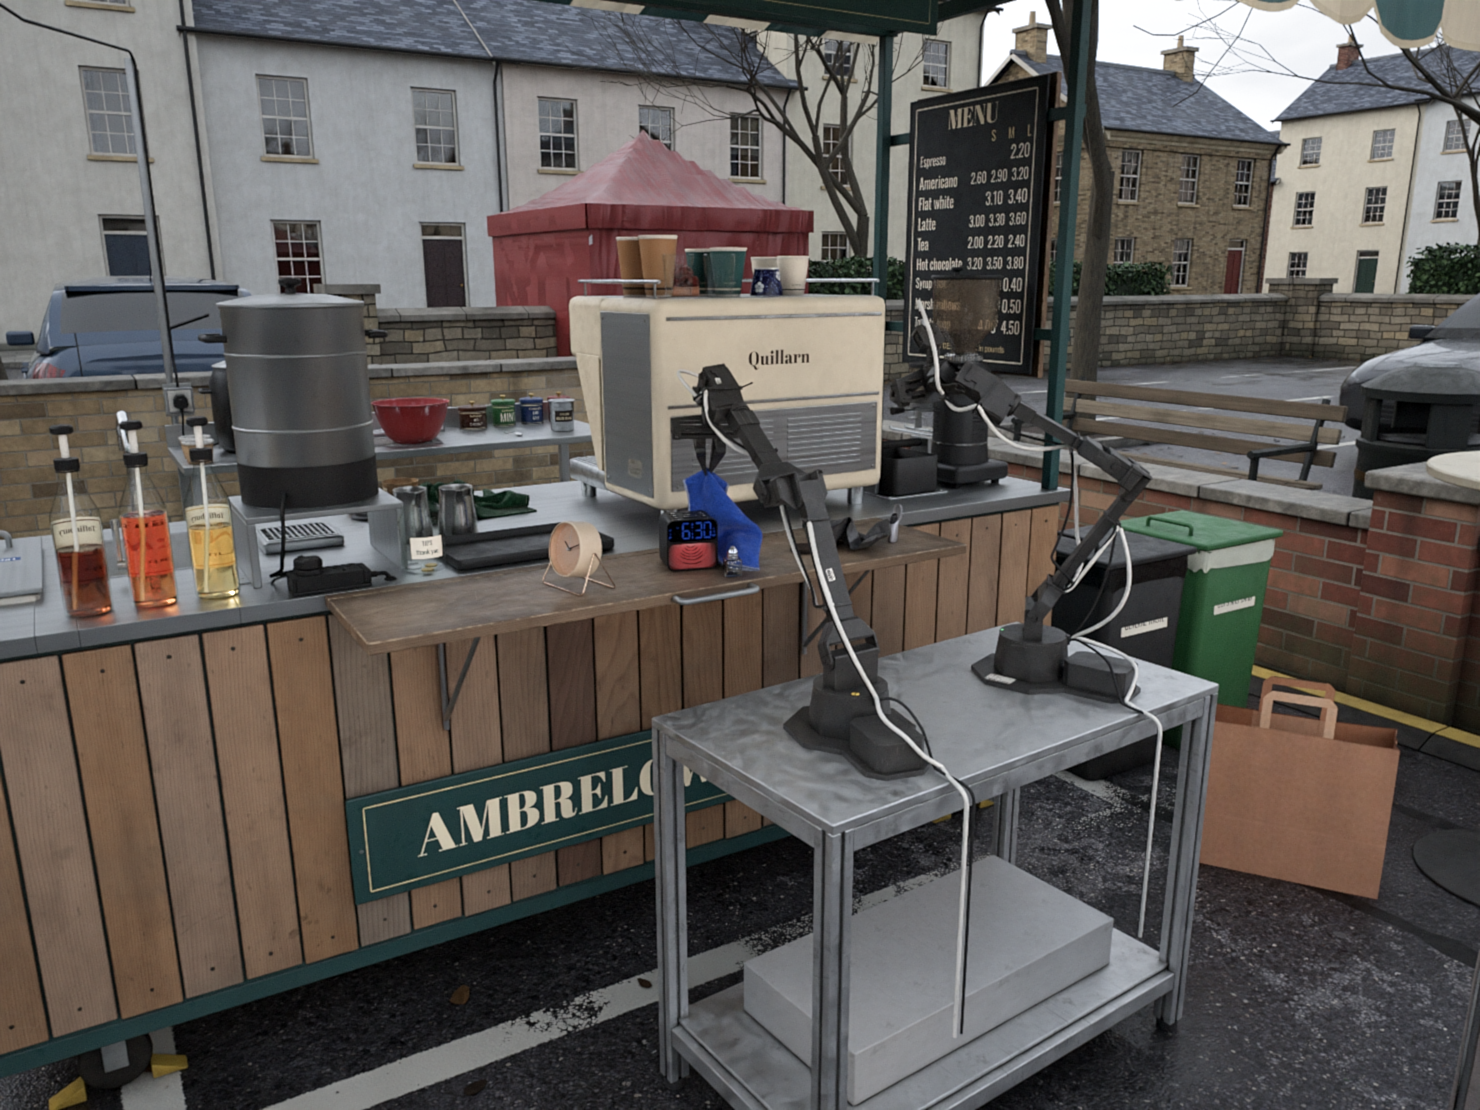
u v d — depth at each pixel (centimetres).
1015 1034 199.5
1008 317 299.8
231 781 197.4
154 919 195.5
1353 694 388.2
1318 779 269.6
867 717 176.7
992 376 198.9
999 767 172.3
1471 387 446.8
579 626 226.8
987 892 226.6
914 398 210.1
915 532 245.0
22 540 229.6
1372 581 377.2
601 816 238.0
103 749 185.4
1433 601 361.0
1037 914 218.7
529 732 226.1
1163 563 324.2
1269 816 276.5
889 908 221.0
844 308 256.4
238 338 199.0
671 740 187.0
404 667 209.6
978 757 174.8
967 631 285.4
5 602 192.7
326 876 210.3
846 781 166.7
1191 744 208.6
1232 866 283.2
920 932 212.9
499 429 457.9
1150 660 332.5
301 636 198.4
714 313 239.1
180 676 189.3
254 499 206.6
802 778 167.7
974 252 307.4
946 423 295.6
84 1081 204.7
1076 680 201.1
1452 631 357.2
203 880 198.6
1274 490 422.5
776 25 318.8
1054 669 204.5
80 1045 194.7
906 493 283.4
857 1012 189.8
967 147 304.3
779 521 255.9
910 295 332.3
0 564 210.3
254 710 196.9
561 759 229.9
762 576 210.0
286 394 200.2
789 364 251.9
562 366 643.3
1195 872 214.8
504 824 226.2
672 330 234.8
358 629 179.1
